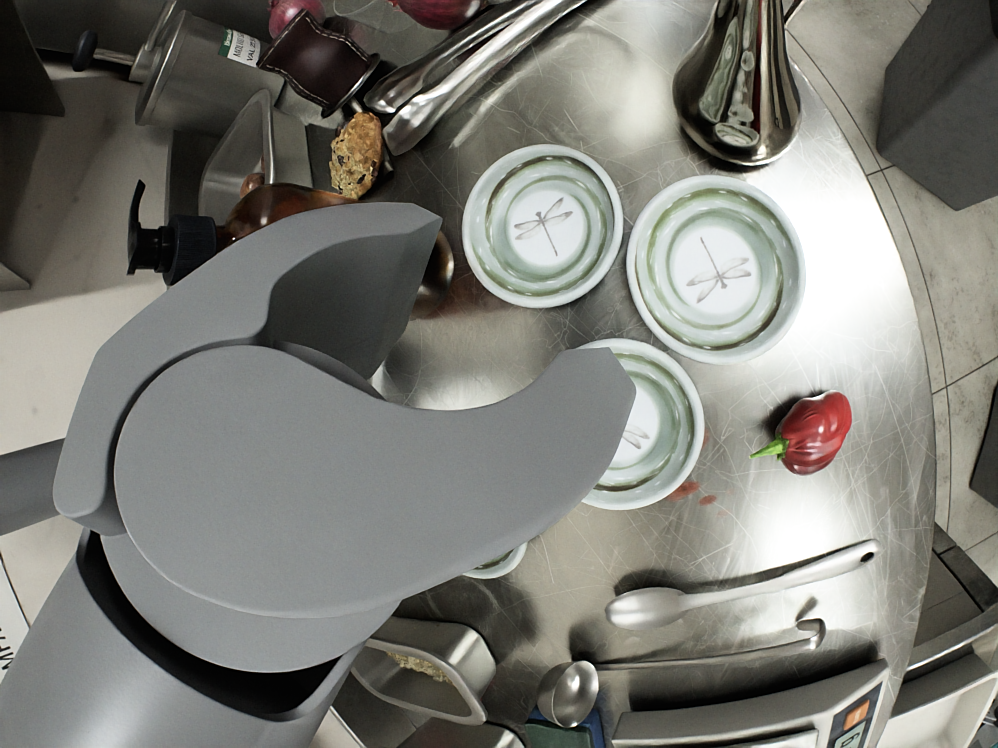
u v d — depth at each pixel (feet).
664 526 0.668
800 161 0.470
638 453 0.659
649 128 0.603
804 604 0.505
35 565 0.441
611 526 0.723
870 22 1.392
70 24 0.469
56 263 0.746
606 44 0.606
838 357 0.482
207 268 0.204
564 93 0.671
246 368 0.179
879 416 0.438
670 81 0.563
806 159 0.462
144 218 1.124
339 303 0.330
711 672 0.607
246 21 1.096
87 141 0.844
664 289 0.607
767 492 0.563
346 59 0.764
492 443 0.209
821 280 0.487
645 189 0.628
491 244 0.750
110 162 0.964
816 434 0.434
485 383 0.832
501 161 0.678
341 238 0.273
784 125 0.385
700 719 0.541
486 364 0.827
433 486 0.181
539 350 0.766
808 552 0.512
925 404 0.377
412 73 0.800
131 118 1.048
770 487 0.560
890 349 0.420
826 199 0.457
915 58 0.936
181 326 0.174
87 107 0.815
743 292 0.544
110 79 0.903
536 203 0.706
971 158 0.872
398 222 0.335
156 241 0.349
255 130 1.029
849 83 1.805
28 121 0.547
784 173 0.492
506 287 0.720
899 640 0.344
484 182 0.704
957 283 1.544
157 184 1.191
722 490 0.609
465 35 0.715
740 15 0.242
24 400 0.577
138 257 0.327
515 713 0.912
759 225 0.506
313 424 0.177
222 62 0.871
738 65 0.319
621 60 0.600
